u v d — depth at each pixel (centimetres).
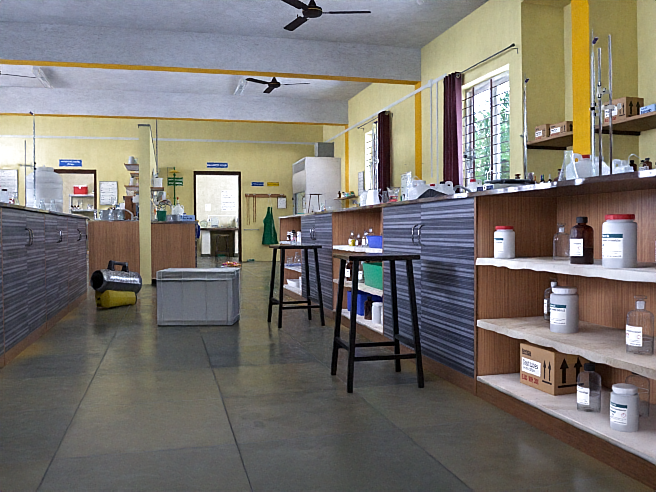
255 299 650.4
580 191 232.5
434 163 881.1
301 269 610.0
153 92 1192.1
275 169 1476.9
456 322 283.2
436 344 304.7
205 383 292.3
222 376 306.4
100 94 1167.0
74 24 793.2
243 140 1454.6
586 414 207.6
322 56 882.4
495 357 267.7
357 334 427.9
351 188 1279.0
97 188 1373.9
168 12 756.9
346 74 892.1
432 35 857.8
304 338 413.6
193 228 858.3
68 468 185.8
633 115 524.2
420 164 929.4
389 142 1043.7
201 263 1379.5
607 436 185.0
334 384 289.3
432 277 308.5
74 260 585.1
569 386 234.1
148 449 203.0
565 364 233.3
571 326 226.6
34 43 783.6
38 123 1339.1
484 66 737.2
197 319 472.3
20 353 363.5
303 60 875.4
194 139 1425.2
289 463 190.7
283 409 249.1
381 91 1093.2
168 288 471.9
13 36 776.9
